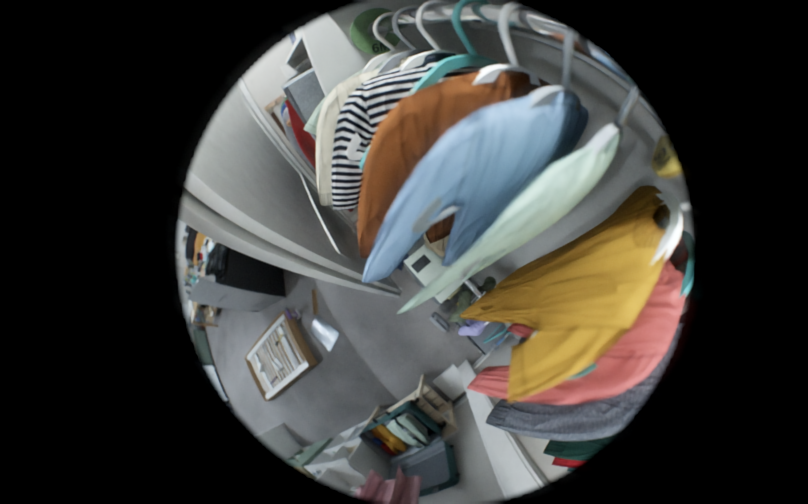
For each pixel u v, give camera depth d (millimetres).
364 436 683
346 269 599
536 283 193
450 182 94
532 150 97
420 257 829
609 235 106
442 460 522
